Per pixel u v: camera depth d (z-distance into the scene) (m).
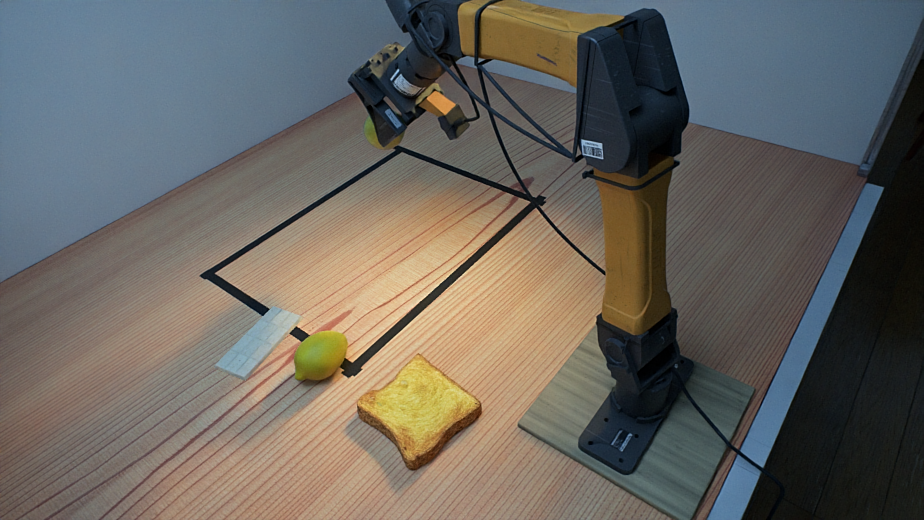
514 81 1.553
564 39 0.557
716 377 0.802
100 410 0.834
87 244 1.129
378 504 0.706
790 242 1.013
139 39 1.096
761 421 0.762
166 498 0.728
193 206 1.204
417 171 1.253
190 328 0.945
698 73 1.266
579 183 1.183
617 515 0.679
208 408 0.825
